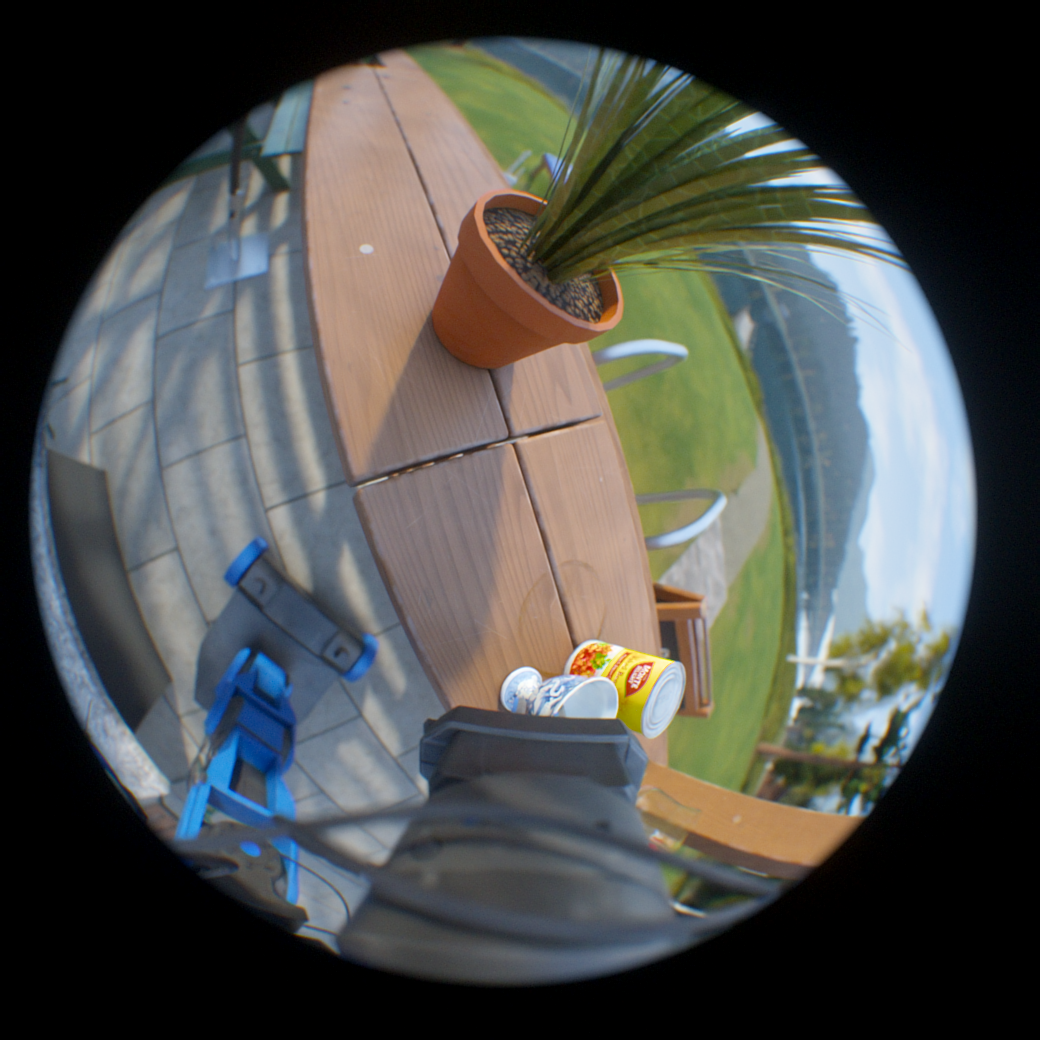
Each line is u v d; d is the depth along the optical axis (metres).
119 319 0.451
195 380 0.777
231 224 0.573
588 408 0.333
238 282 0.825
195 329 0.742
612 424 0.423
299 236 0.955
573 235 0.142
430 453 0.233
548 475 0.295
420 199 0.228
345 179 0.179
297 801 0.831
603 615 0.330
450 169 0.249
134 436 0.619
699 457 2.875
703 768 3.428
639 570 0.370
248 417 0.923
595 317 0.198
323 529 1.086
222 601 0.838
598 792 0.070
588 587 0.318
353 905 0.729
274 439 0.986
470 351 0.228
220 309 0.798
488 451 0.261
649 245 0.107
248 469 0.928
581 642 0.310
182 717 0.631
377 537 0.209
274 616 0.809
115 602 0.455
